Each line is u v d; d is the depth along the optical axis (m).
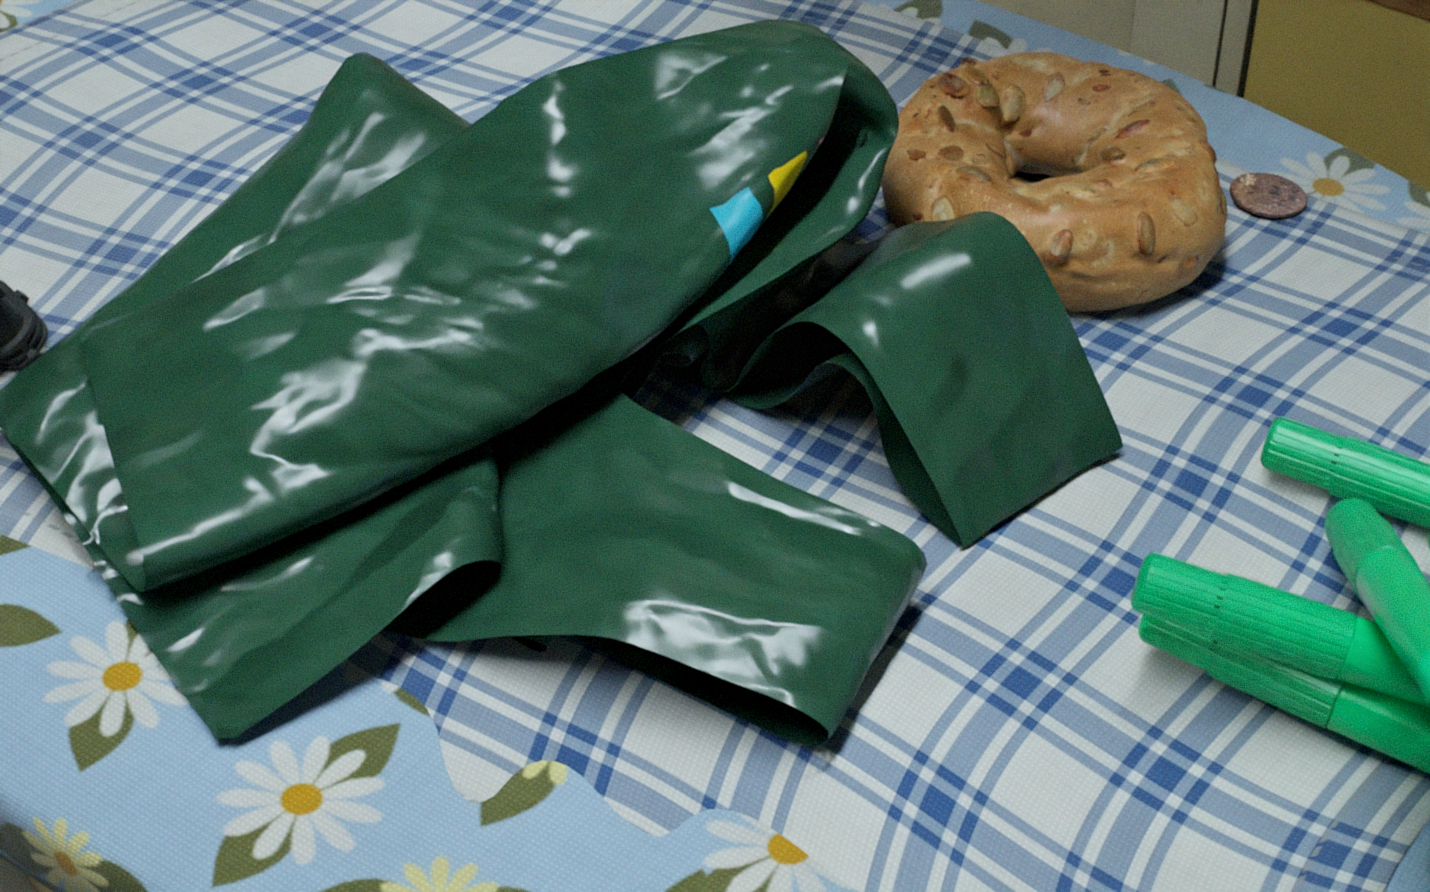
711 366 0.541
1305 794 0.452
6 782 0.454
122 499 0.496
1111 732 0.465
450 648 0.481
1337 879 0.436
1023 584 0.496
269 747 0.462
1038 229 0.548
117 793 0.452
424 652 0.481
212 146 0.618
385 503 0.497
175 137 0.621
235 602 0.483
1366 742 0.454
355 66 0.533
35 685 0.473
